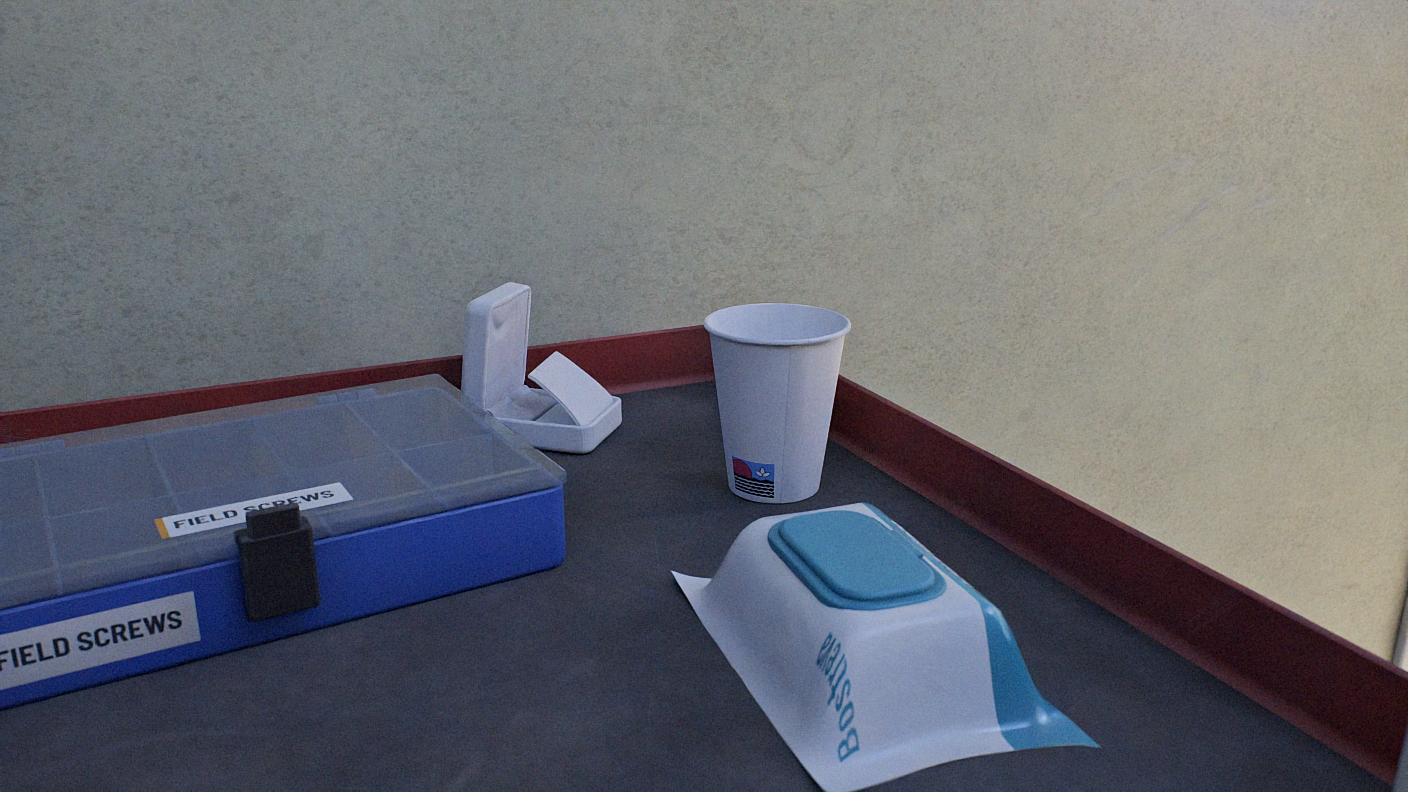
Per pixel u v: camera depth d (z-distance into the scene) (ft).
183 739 1.279
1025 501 1.693
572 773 1.225
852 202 2.685
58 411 1.967
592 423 2.063
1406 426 3.836
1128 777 1.217
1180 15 2.932
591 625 1.513
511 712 1.329
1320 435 3.657
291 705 1.341
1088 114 2.900
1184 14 2.937
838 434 2.141
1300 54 3.147
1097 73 2.875
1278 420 3.549
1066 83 2.844
